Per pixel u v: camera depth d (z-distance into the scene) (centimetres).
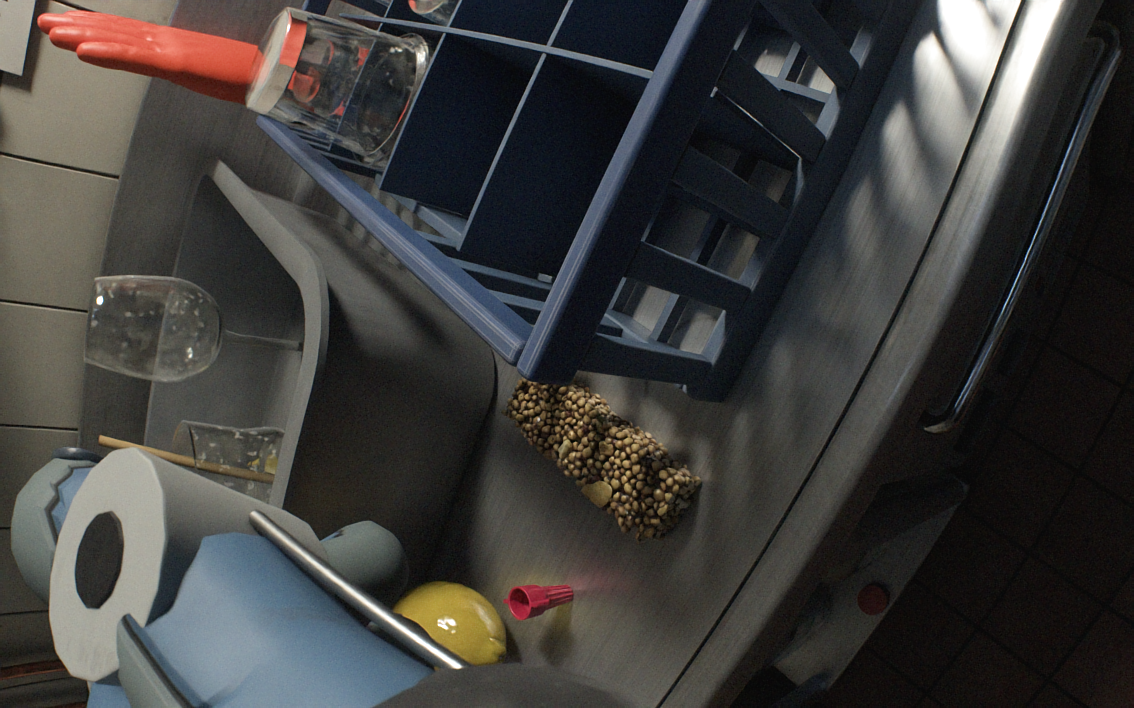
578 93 27.0
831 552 25.6
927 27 21.6
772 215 22.7
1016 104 19.1
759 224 22.5
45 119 46.4
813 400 24.5
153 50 38.4
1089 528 77.6
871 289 23.2
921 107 21.9
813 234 25.1
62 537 6.6
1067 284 83.5
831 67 20.5
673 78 16.5
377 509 34.7
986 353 36.3
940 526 84.7
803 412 24.8
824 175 23.4
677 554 28.2
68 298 55.7
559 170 28.7
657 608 28.6
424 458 35.7
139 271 58.1
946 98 21.1
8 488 58.4
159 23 49.3
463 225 35.1
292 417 27.8
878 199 23.1
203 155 57.2
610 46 26.6
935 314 21.4
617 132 29.5
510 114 36.2
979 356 36.5
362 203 28.6
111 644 5.4
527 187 28.1
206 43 41.8
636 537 27.5
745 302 24.5
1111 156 67.6
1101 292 79.4
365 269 39.3
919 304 21.8
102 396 60.7
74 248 54.0
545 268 31.2
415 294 39.5
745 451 26.4
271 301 59.3
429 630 31.7
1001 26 19.4
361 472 32.6
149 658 5.1
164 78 38.8
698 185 19.4
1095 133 80.0
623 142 17.4
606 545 31.1
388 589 14.6
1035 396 86.4
